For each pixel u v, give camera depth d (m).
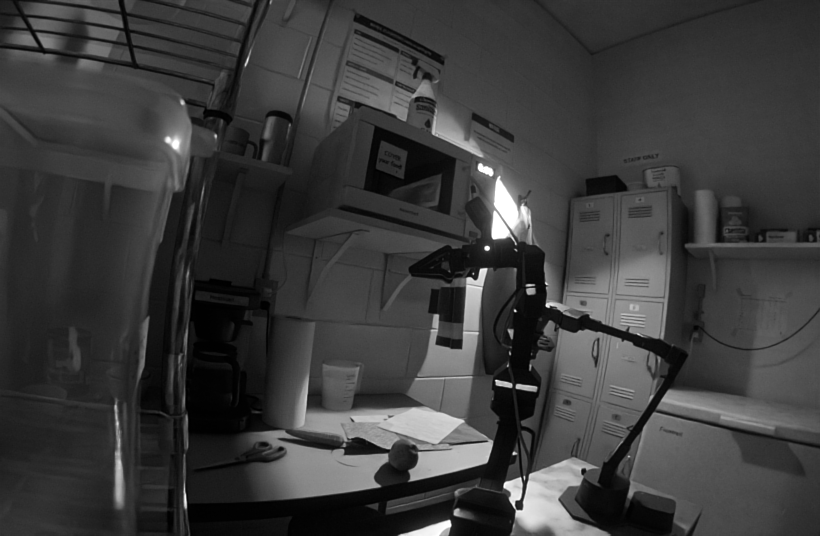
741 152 1.316
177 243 0.286
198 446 0.608
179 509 0.158
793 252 0.981
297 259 1.112
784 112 1.073
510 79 1.652
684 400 1.107
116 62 0.239
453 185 0.909
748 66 1.215
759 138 1.218
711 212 1.298
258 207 1.036
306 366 0.847
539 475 0.876
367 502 0.635
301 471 0.615
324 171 0.910
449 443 0.860
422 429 0.929
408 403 1.191
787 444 0.681
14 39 0.295
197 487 0.470
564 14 1.864
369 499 0.592
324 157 0.938
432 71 0.964
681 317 1.525
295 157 1.091
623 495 0.634
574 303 1.799
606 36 1.946
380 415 1.019
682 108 1.615
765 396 1.107
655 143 1.784
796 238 1.005
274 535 1.061
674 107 1.661
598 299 1.676
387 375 1.307
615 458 0.656
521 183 1.691
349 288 1.215
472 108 1.503
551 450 1.740
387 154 0.799
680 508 0.625
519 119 1.686
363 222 0.766
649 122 1.817
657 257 1.423
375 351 1.277
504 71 1.627
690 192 1.588
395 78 1.276
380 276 1.278
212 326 0.705
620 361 1.515
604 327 0.756
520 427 0.593
